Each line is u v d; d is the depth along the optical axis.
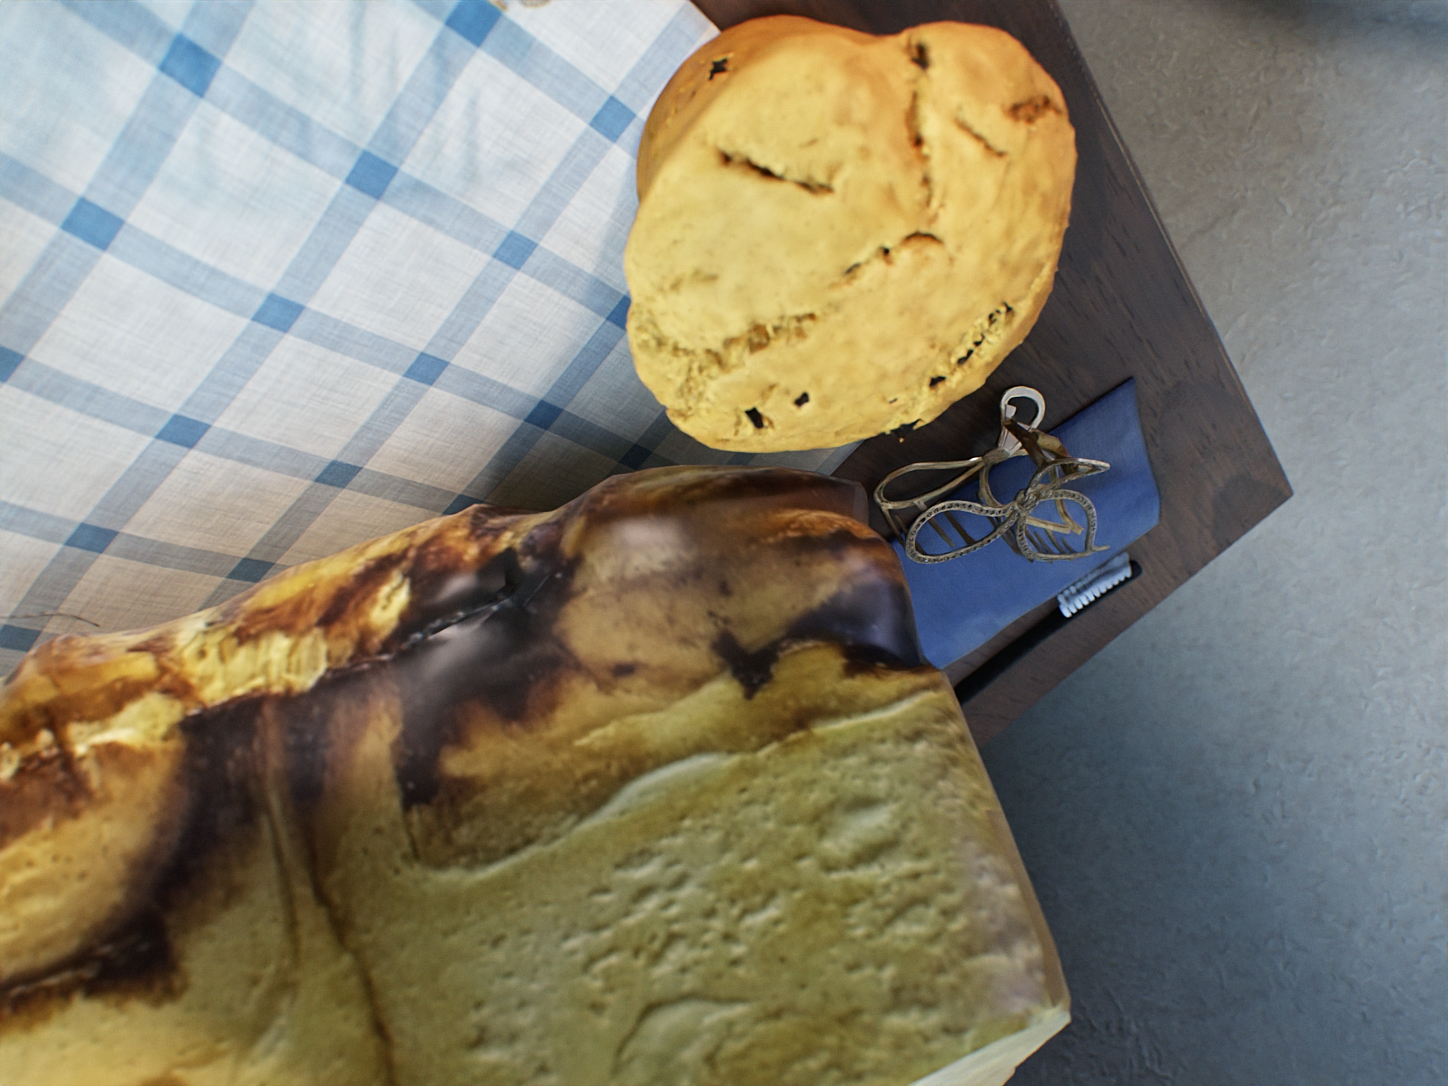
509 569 0.194
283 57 0.147
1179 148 0.825
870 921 0.162
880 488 0.297
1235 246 0.776
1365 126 0.743
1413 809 0.619
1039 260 0.170
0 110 0.136
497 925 0.162
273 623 0.179
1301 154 0.765
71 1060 0.140
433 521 0.201
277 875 0.162
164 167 0.150
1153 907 0.688
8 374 0.162
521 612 0.187
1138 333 0.306
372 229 0.172
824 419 0.172
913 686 0.187
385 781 0.172
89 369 0.167
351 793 0.170
